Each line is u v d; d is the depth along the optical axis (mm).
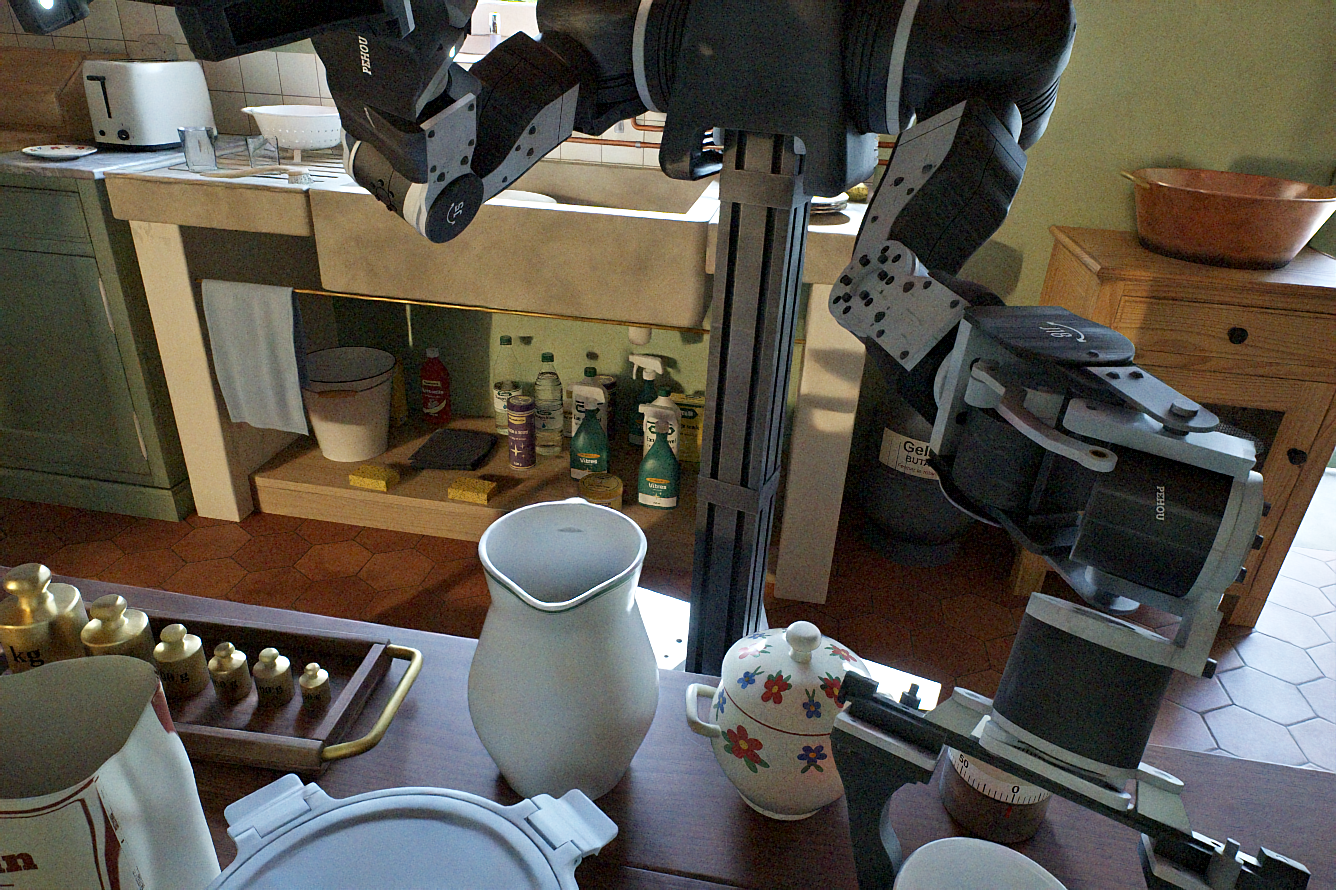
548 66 639
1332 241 1961
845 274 525
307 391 2159
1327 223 1947
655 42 645
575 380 2462
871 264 509
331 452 2255
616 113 706
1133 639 314
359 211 1703
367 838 323
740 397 755
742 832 507
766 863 489
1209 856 312
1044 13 541
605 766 489
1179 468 316
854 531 2273
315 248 2355
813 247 1582
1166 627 1961
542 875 312
